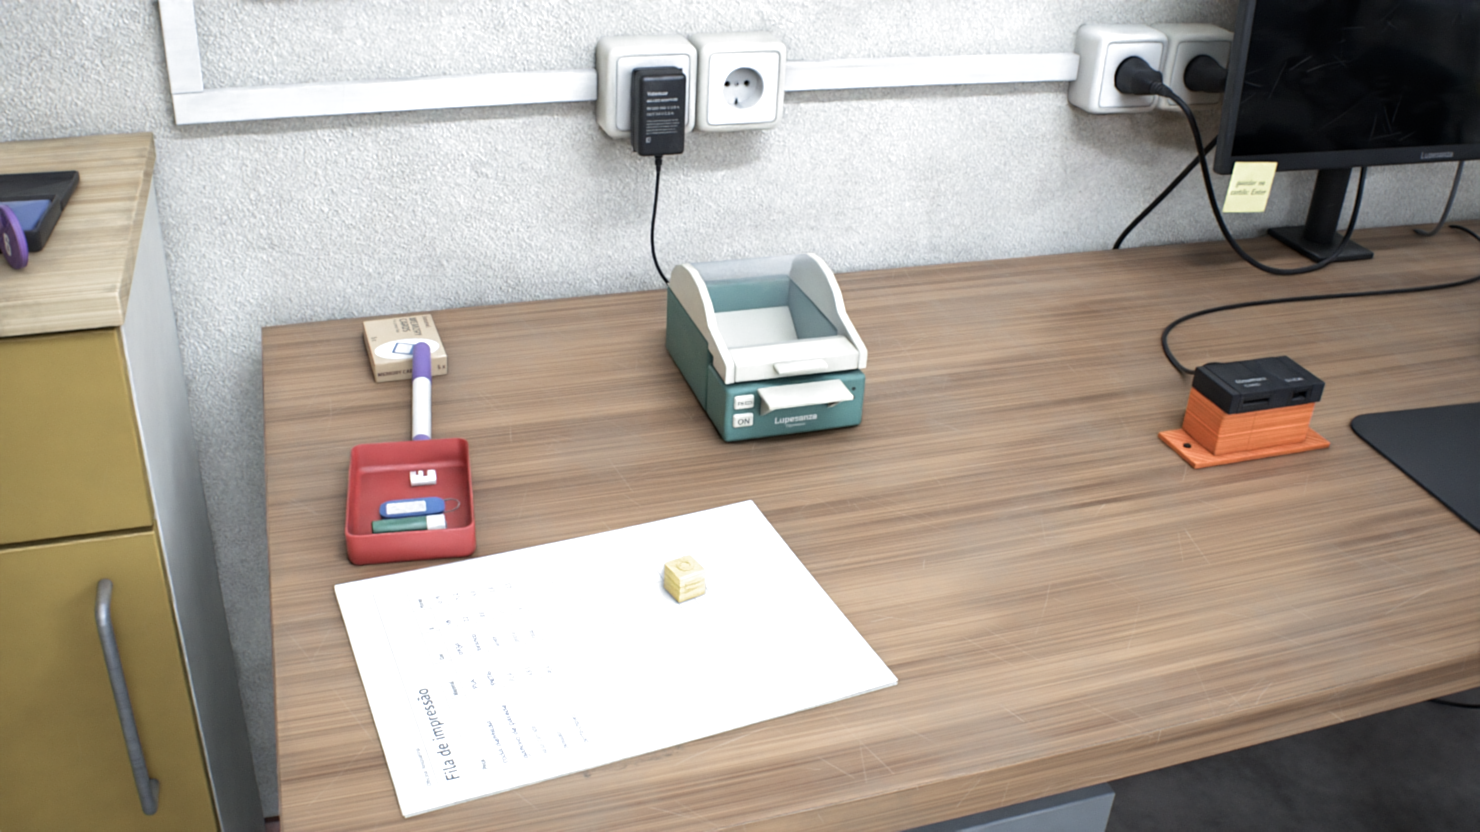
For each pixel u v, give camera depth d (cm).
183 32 105.6
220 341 120.4
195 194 113.5
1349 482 102.3
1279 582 90.0
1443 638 85.0
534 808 69.2
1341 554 93.3
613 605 84.7
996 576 89.5
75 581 90.0
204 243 115.8
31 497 86.2
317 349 114.4
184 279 116.7
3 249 83.9
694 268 107.6
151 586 92.1
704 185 128.5
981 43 130.6
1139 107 134.4
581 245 127.4
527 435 103.2
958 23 128.8
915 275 134.6
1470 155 131.8
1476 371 121.1
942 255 140.9
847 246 136.7
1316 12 118.7
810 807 70.2
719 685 78.4
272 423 102.9
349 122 114.9
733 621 83.8
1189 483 101.2
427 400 103.2
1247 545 93.9
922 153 134.4
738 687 78.3
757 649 81.5
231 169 113.5
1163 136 142.7
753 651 81.3
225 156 112.9
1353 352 123.5
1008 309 128.3
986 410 110.1
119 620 92.5
